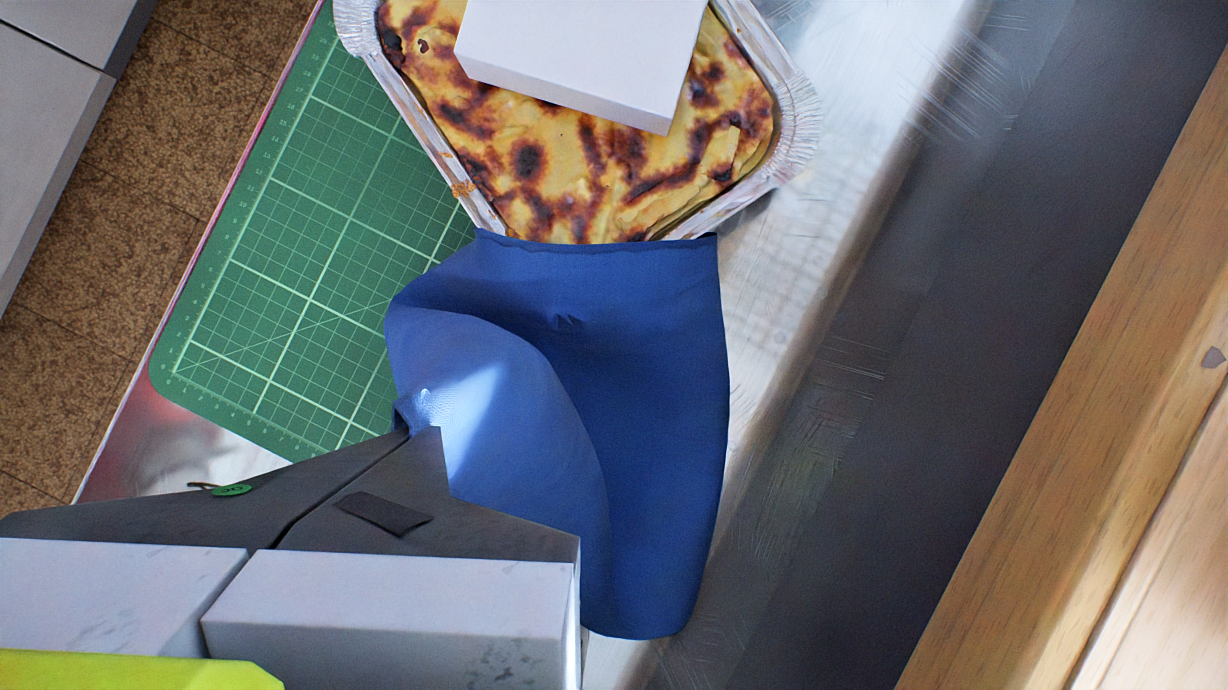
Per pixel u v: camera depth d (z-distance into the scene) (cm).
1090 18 33.7
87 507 9.2
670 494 36.5
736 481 37.1
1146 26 28.1
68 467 129.5
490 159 33.2
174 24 128.3
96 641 6.7
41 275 129.2
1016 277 28.4
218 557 7.8
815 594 32.1
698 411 35.9
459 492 20.6
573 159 33.0
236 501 9.5
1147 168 23.4
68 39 109.6
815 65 36.8
